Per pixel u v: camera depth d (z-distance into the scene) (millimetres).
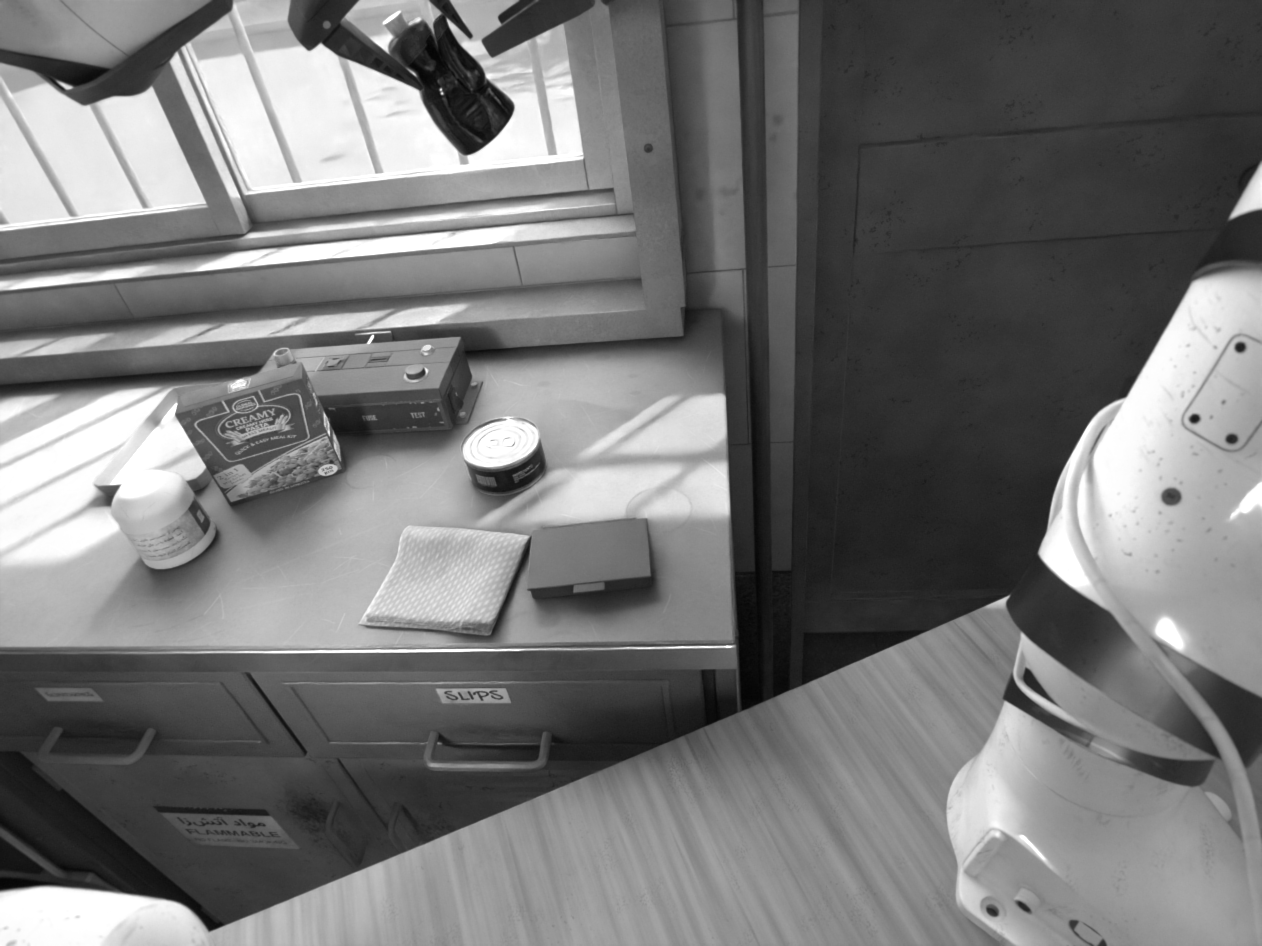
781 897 570
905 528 1560
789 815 615
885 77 1032
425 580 740
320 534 815
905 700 679
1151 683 284
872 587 1679
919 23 987
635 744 796
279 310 1120
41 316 1171
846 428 1411
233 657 718
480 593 709
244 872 1194
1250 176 1059
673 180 879
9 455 1009
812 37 855
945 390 1343
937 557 1606
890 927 546
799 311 1074
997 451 1419
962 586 1657
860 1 963
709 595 691
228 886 1239
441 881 609
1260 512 273
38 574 822
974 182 1096
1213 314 286
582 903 584
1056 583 317
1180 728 281
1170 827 464
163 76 997
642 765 663
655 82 813
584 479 831
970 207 1119
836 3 966
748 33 793
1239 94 1009
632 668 681
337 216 1149
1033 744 465
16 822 1053
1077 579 309
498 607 698
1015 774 494
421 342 972
